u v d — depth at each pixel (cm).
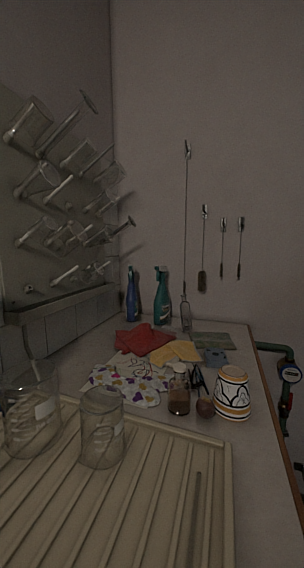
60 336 76.3
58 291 72.3
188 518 27.4
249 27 80.9
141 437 38.9
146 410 47.1
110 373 58.2
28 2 59.3
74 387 55.2
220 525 26.6
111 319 106.6
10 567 23.5
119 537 25.7
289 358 88.3
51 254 68.6
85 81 83.7
